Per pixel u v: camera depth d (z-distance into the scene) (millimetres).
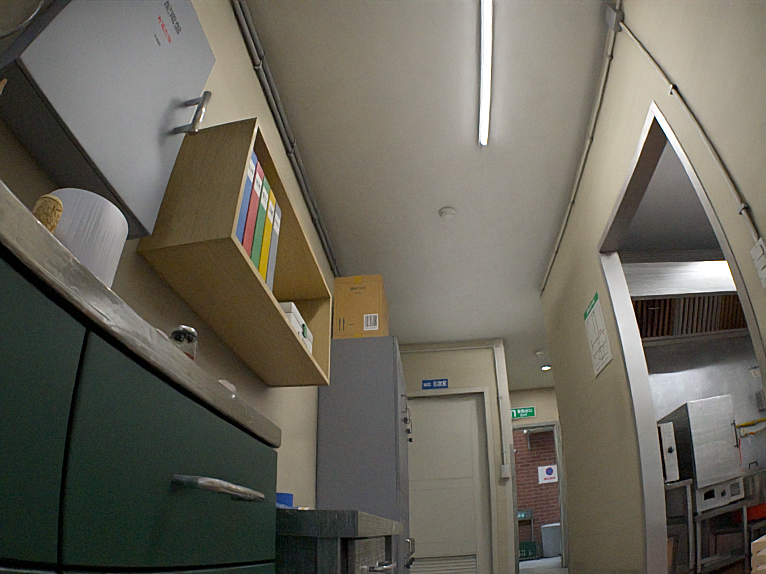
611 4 1403
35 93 471
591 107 2012
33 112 502
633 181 1746
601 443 2340
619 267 2205
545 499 7829
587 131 2157
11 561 173
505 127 2214
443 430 4425
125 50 666
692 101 1101
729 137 950
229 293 1107
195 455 384
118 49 643
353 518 618
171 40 831
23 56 414
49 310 220
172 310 1088
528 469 8140
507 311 4127
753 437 2739
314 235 2726
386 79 1972
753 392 2897
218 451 432
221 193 956
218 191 960
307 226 2563
